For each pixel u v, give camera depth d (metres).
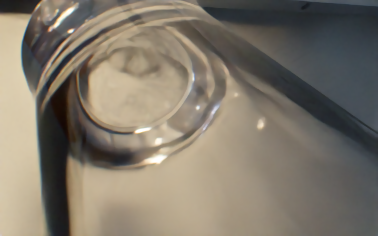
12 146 0.411
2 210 0.378
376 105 0.696
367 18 0.835
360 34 0.792
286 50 0.672
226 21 0.647
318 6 0.675
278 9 0.641
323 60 0.700
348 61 0.729
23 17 0.495
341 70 0.706
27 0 0.510
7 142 0.411
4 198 0.384
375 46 0.792
